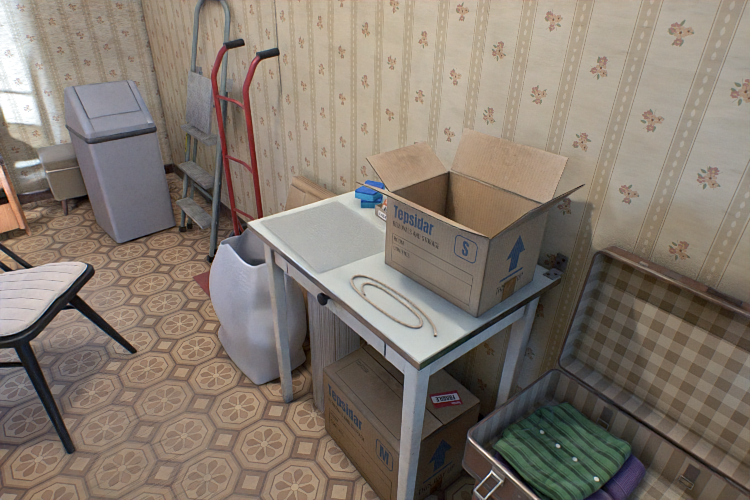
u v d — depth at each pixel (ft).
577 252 3.838
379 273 3.912
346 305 3.561
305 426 5.516
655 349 3.457
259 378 5.992
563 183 3.746
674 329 3.322
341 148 5.998
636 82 3.112
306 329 6.148
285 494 4.798
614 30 3.119
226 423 5.521
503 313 3.525
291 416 5.633
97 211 9.143
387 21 4.694
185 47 9.023
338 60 5.494
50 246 8.812
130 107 8.328
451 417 4.459
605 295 3.666
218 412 5.653
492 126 4.105
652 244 3.353
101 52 10.109
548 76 3.570
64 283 5.134
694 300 3.188
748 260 2.929
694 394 3.315
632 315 3.535
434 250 3.530
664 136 3.081
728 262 3.018
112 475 4.923
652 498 3.323
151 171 8.789
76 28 9.671
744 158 2.787
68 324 6.942
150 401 5.767
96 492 4.761
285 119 6.883
